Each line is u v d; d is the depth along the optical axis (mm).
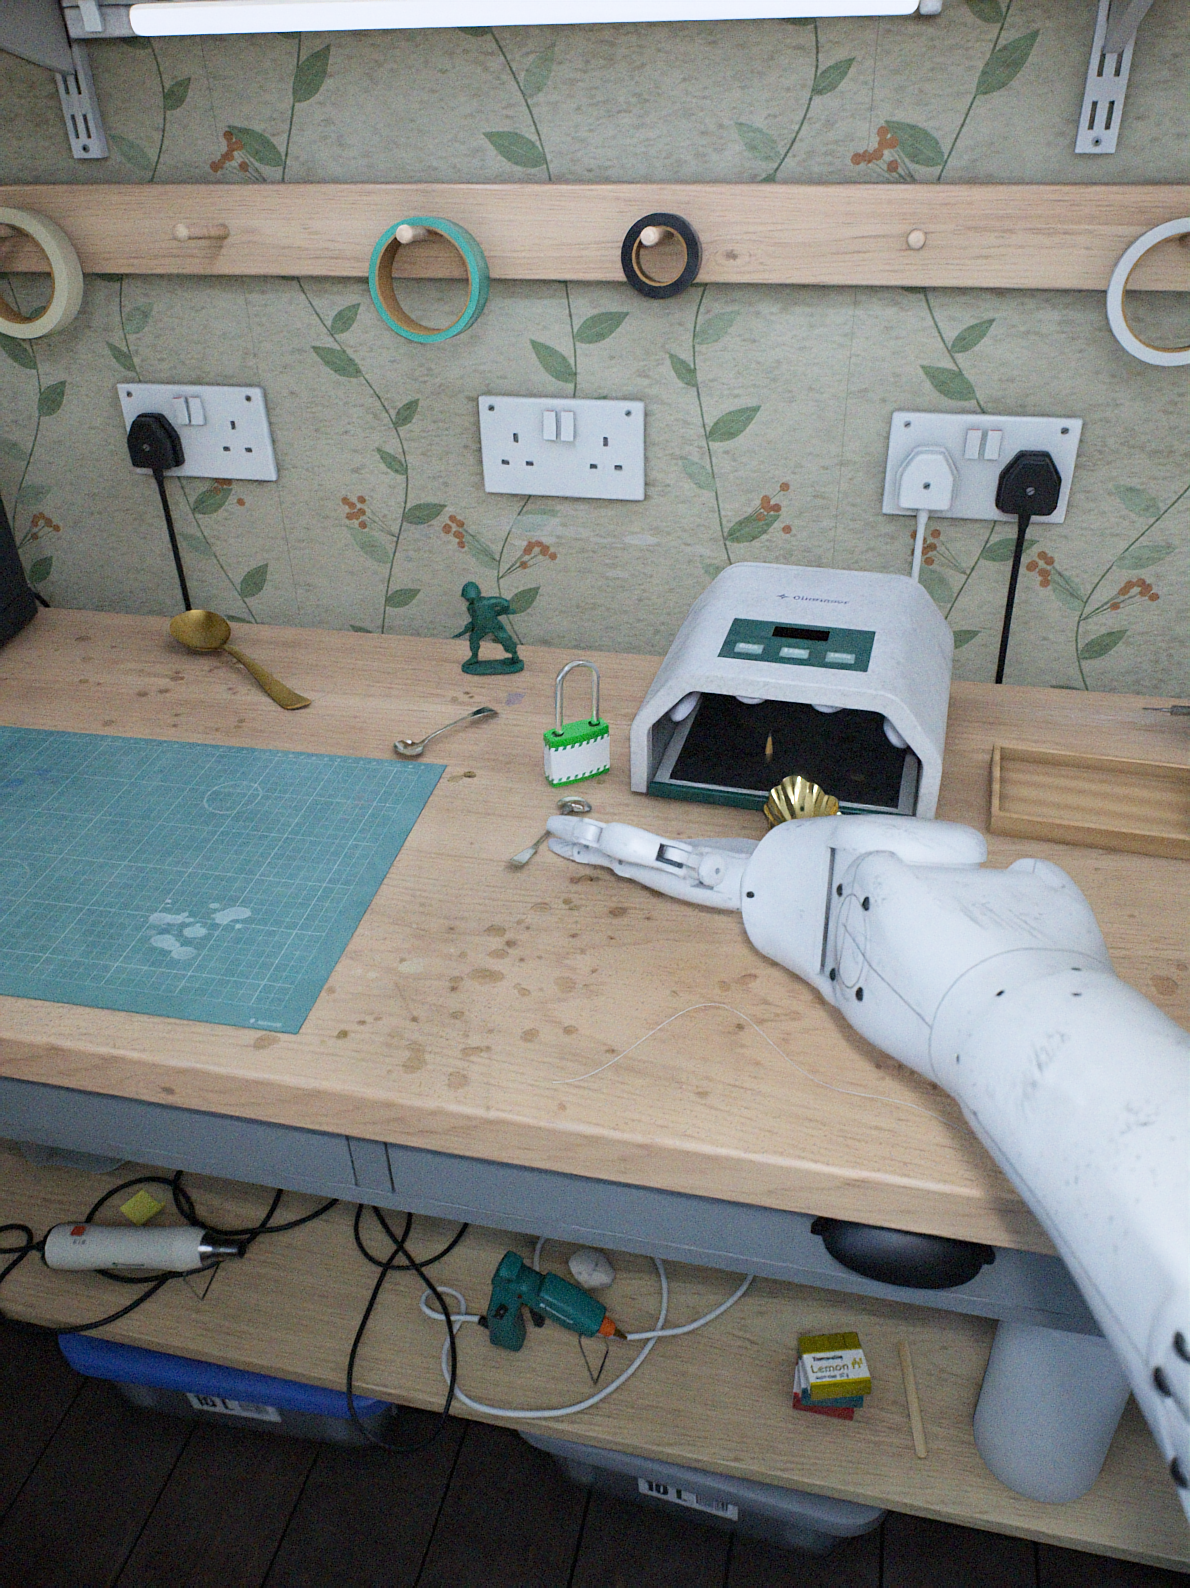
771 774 927
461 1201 792
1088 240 887
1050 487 975
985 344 957
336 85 963
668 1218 754
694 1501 1218
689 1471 1162
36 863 875
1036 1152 393
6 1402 1386
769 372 1006
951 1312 1224
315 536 1187
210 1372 1259
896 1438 1120
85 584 1281
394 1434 1342
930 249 914
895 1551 1228
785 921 655
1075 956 472
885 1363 1181
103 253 1063
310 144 991
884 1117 661
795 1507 1131
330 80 962
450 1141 691
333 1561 1235
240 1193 1371
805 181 924
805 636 892
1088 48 840
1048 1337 961
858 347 980
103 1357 1276
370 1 765
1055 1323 725
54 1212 1356
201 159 1017
